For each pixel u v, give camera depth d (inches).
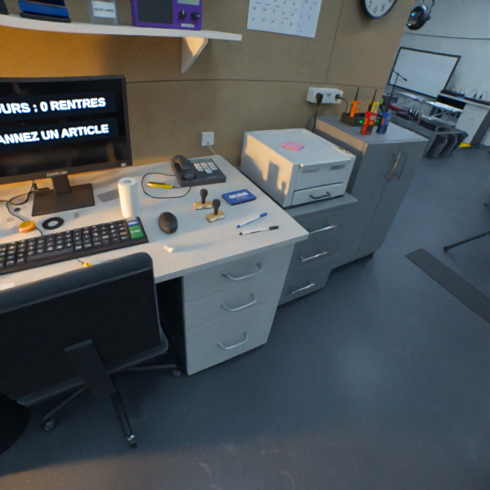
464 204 121.50
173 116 49.21
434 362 57.91
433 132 157.58
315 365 55.97
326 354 58.12
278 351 57.86
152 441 42.32
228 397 49.51
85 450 40.07
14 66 34.34
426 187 130.36
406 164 63.02
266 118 58.51
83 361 25.15
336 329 63.27
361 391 52.10
